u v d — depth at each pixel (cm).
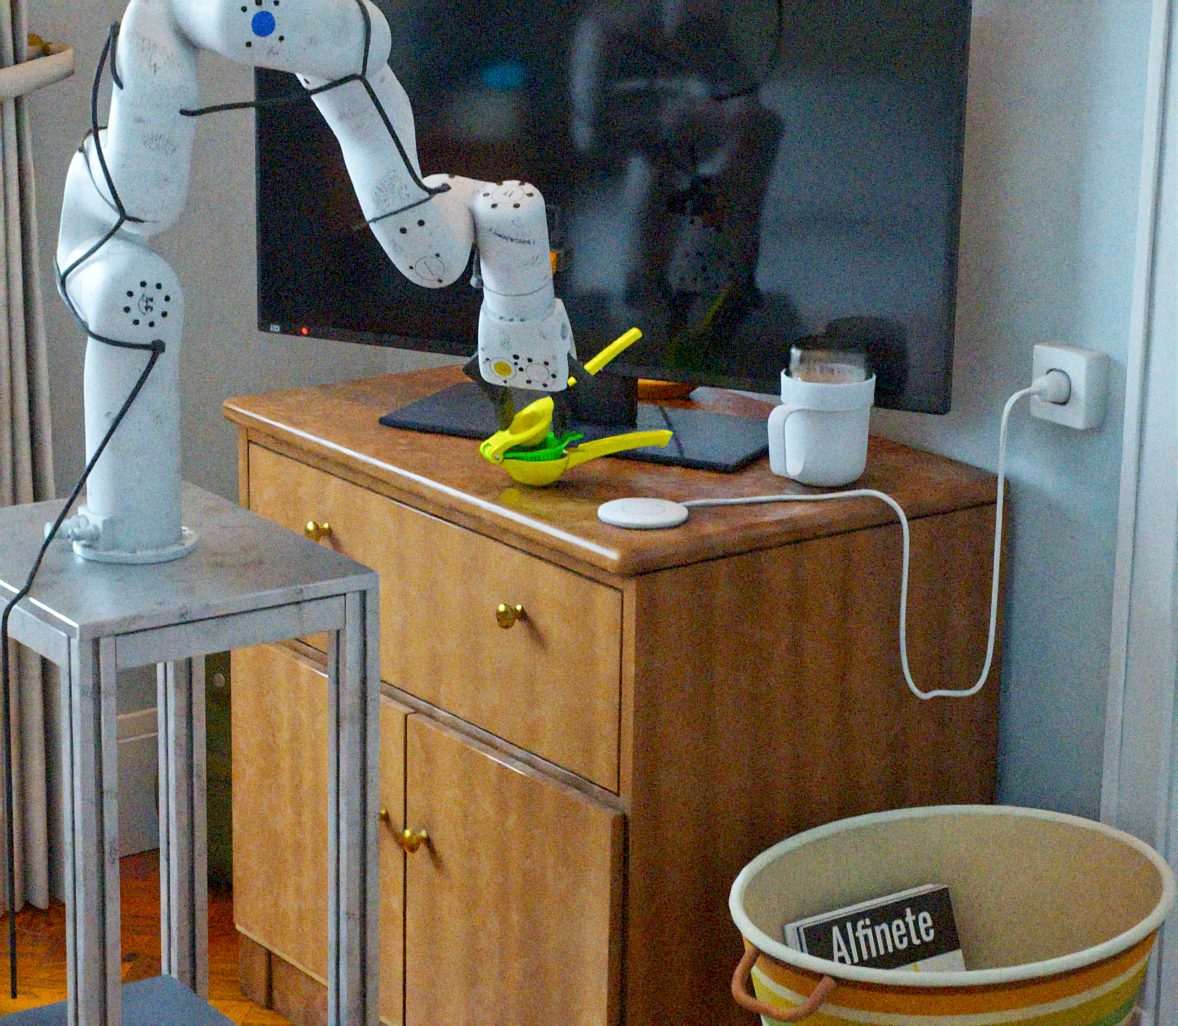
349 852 329.5
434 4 375.7
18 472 425.9
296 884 398.4
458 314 384.0
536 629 351.4
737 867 353.3
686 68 363.8
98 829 312.5
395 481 365.8
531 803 353.6
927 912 352.3
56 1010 352.6
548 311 345.0
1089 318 355.4
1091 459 358.3
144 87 315.8
